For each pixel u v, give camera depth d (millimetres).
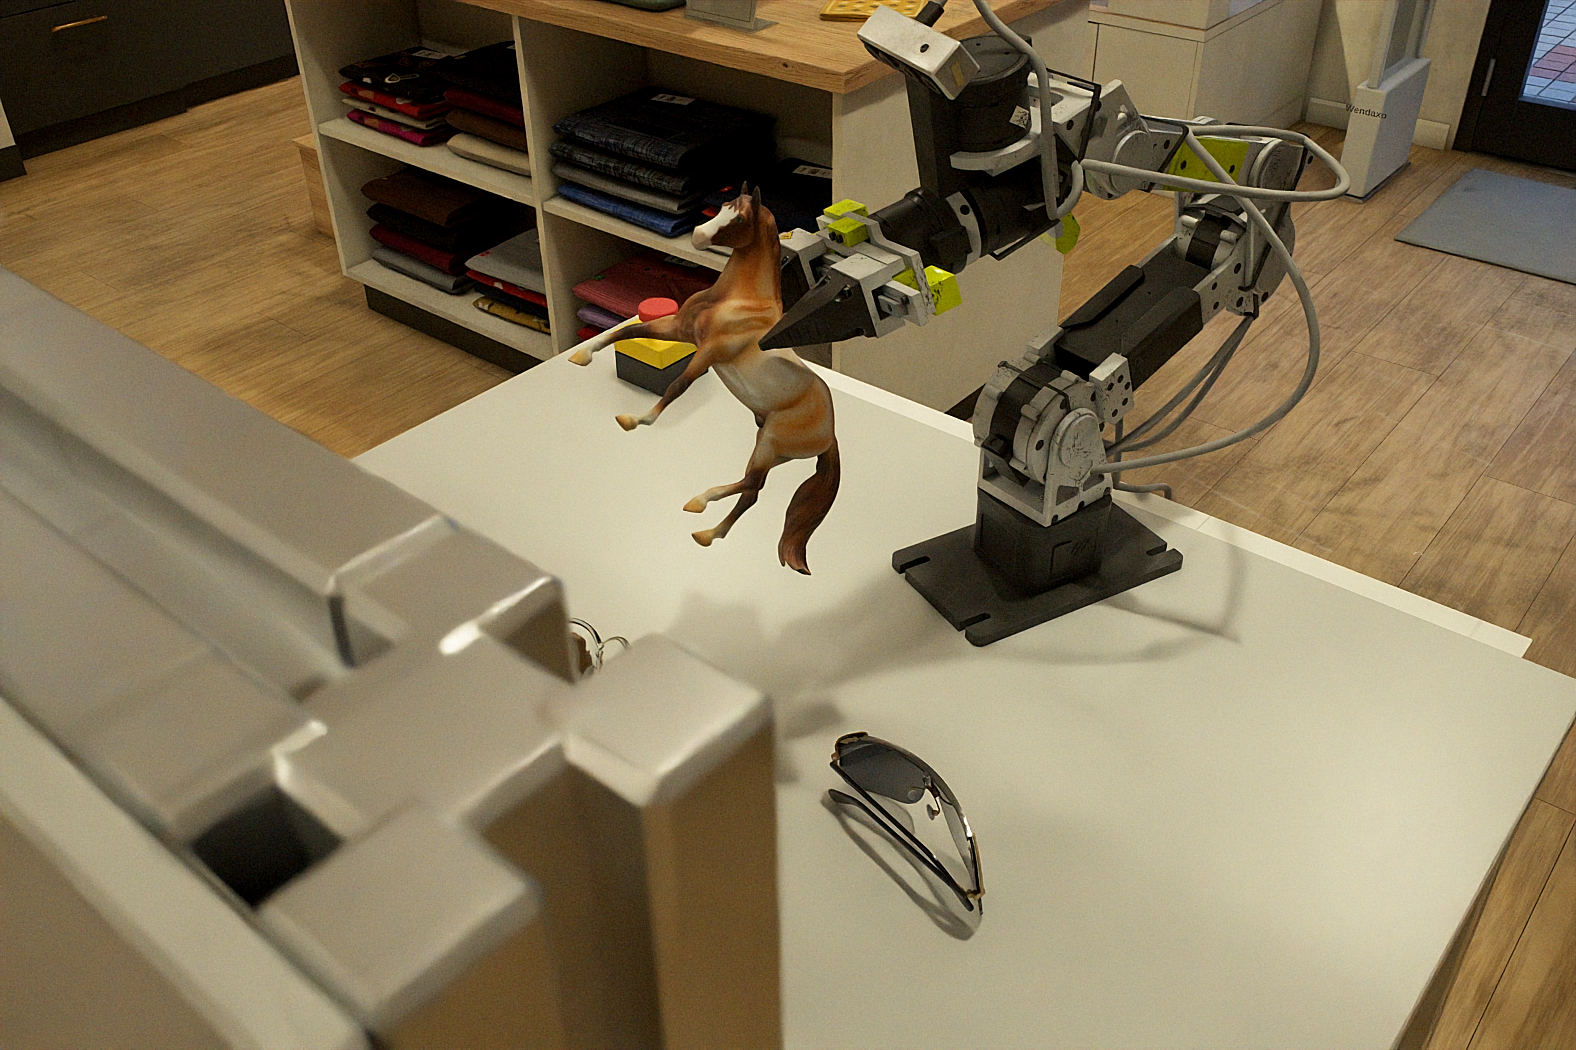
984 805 950
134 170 4102
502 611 122
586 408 1396
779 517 1234
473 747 108
